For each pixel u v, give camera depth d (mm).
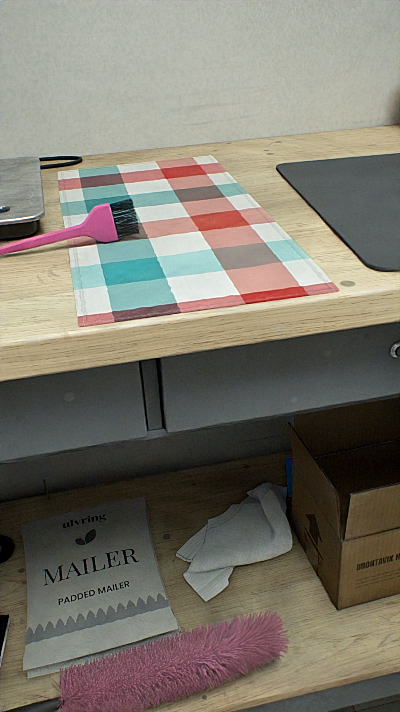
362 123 1201
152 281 652
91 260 708
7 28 1014
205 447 1473
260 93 1139
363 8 1109
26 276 681
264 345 682
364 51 1142
